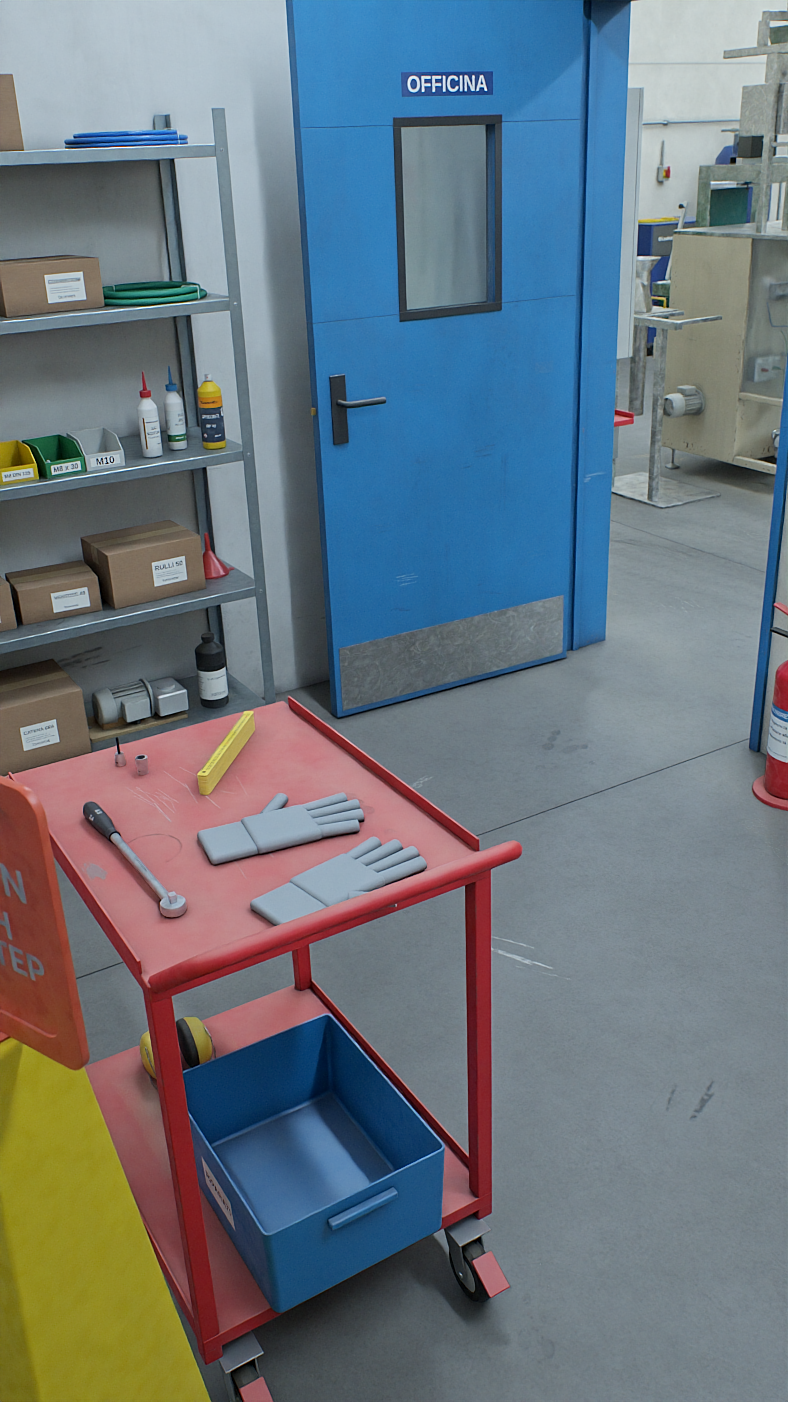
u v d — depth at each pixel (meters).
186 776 1.917
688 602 4.820
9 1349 1.060
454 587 3.985
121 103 3.246
